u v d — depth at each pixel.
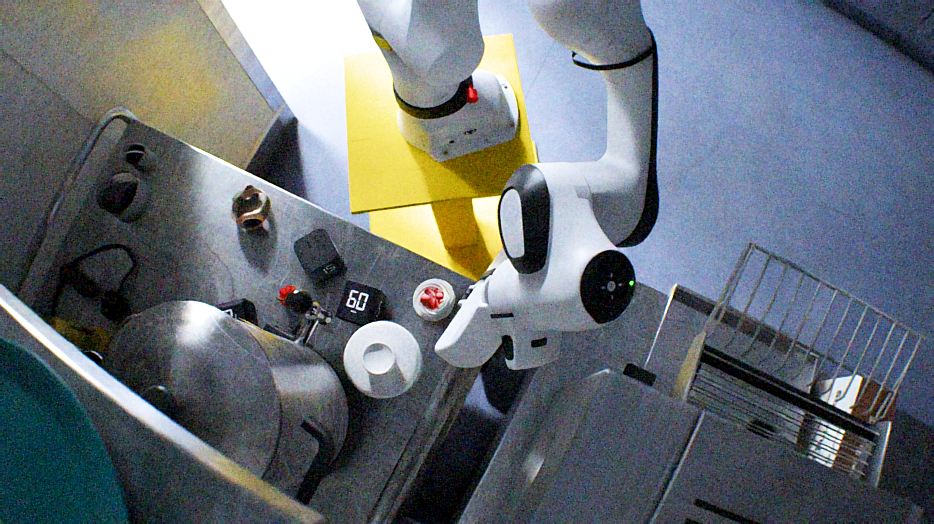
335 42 2.122
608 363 0.907
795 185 1.872
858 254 1.796
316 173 1.997
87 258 1.078
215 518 0.297
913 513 0.429
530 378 0.995
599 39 0.546
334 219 1.058
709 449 0.469
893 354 1.699
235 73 1.608
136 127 1.141
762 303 1.786
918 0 1.629
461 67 0.790
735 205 1.871
